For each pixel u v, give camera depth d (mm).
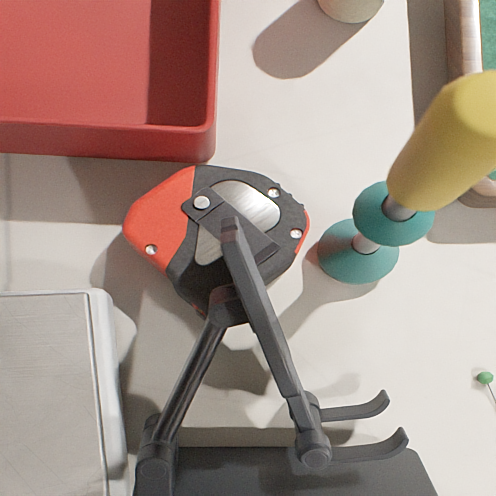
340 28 443
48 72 427
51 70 427
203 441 446
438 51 448
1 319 398
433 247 453
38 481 403
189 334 443
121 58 430
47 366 401
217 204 406
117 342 440
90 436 405
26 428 402
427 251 453
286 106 442
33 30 426
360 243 398
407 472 424
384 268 433
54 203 433
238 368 446
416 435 457
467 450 460
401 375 455
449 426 458
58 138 399
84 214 435
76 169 434
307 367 450
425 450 458
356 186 447
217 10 383
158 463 382
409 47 446
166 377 443
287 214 411
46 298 400
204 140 399
